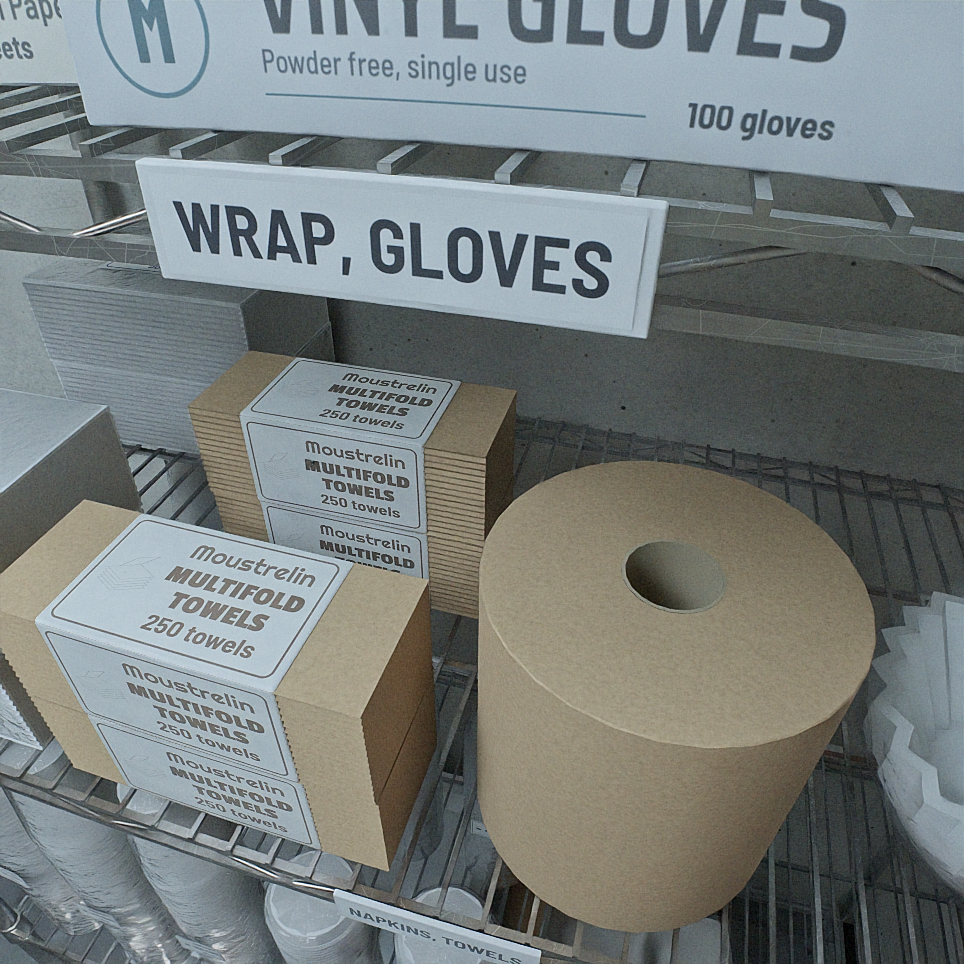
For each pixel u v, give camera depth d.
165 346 0.703
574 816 0.355
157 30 0.177
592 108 0.164
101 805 0.473
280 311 0.722
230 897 0.663
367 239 0.170
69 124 0.205
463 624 1.148
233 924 0.690
